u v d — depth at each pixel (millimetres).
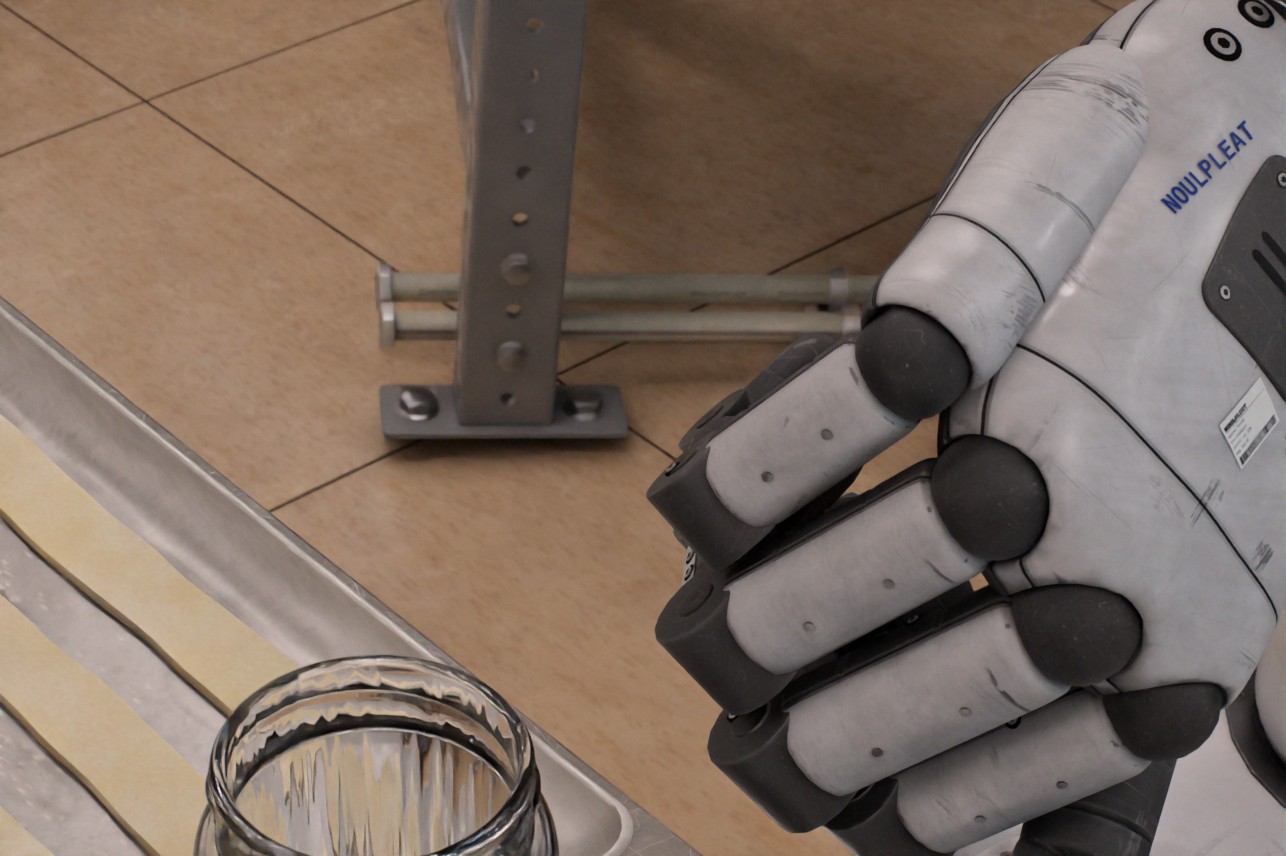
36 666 775
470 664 2105
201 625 792
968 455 515
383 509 2255
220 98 2791
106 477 850
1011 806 553
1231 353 540
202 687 771
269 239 2579
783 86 2842
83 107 2770
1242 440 537
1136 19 564
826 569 529
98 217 2603
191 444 2319
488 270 2222
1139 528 518
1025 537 514
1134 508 518
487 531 2236
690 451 548
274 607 801
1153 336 527
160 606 798
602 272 2549
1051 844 562
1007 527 511
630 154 2722
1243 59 558
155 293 2501
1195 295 537
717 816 1980
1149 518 519
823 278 2437
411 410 2303
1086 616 516
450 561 2204
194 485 830
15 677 771
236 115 2764
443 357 2432
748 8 2979
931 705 534
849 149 2743
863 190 2680
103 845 724
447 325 2335
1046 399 515
